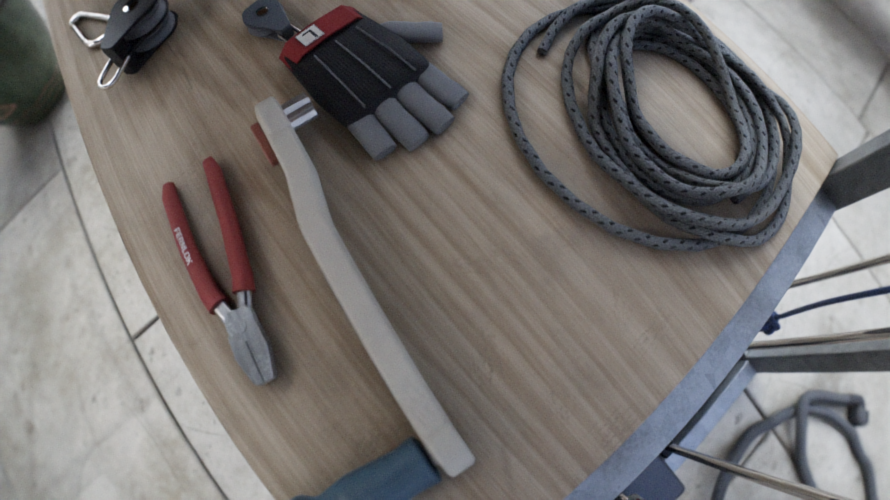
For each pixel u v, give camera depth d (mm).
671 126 310
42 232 715
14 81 636
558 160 301
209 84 325
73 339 654
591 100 294
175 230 274
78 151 767
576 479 242
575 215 289
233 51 335
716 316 268
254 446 249
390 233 287
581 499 253
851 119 785
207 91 323
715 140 307
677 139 307
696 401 269
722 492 527
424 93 302
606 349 264
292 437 251
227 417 253
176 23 346
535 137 306
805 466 553
